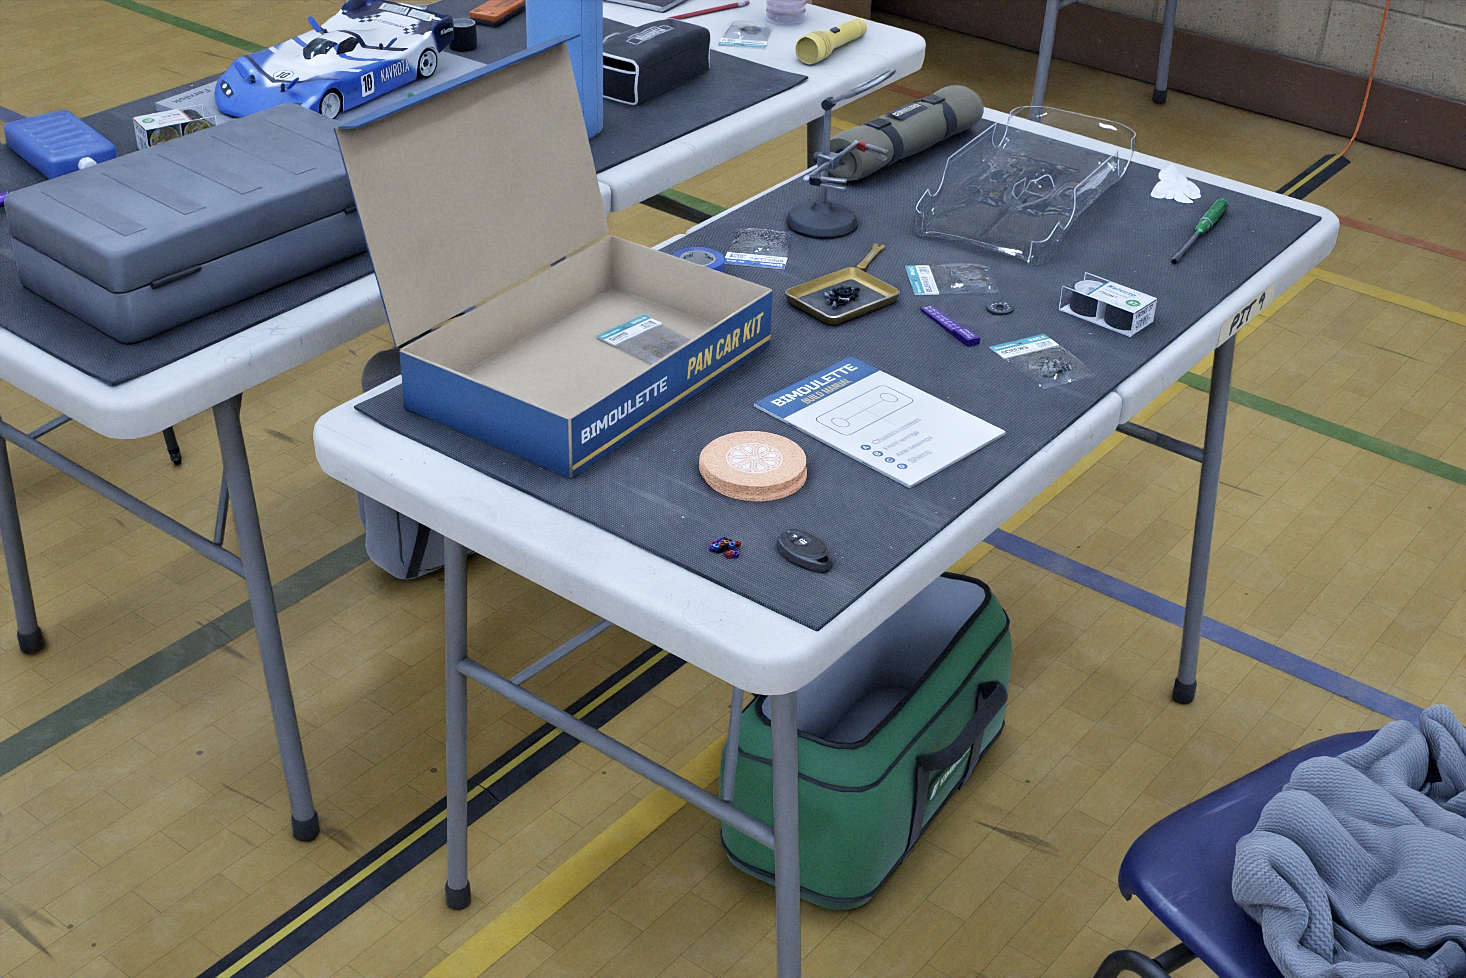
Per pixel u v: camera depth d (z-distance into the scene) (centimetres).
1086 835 243.8
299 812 236.4
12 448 317.1
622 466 178.3
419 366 181.9
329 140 216.0
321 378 340.2
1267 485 317.8
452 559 197.5
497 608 282.4
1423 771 178.4
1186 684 265.5
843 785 218.9
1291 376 350.7
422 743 255.7
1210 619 284.6
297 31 498.2
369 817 243.0
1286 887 160.6
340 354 348.0
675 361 184.4
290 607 281.1
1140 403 197.9
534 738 256.1
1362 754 178.5
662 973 221.8
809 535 167.1
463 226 188.2
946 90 249.0
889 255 219.2
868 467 179.3
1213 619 284.8
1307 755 188.6
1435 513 311.7
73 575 286.5
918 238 223.4
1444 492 317.4
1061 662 274.8
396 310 182.1
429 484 175.5
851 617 160.3
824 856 223.8
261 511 302.9
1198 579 256.4
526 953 223.9
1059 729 261.8
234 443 209.1
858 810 219.8
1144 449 326.7
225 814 242.7
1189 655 263.0
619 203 237.9
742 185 418.9
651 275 205.0
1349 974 154.1
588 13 237.4
